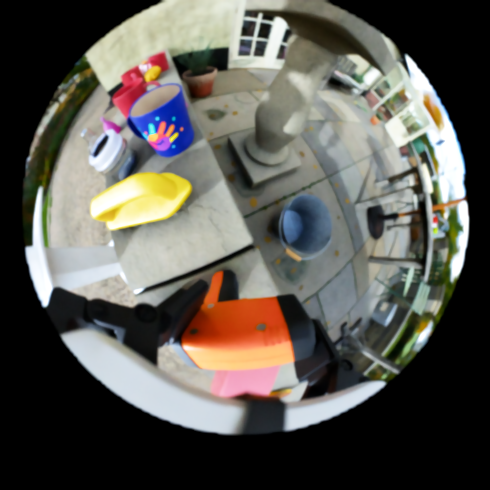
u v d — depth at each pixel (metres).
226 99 0.906
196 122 0.203
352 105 1.405
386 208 1.004
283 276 0.718
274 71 1.177
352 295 0.753
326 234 0.554
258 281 0.173
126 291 0.471
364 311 0.737
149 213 0.133
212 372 0.118
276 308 0.057
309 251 0.537
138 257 0.152
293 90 0.273
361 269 0.805
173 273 0.157
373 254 0.854
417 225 0.470
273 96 0.331
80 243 0.425
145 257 0.154
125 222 0.125
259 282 0.173
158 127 0.115
